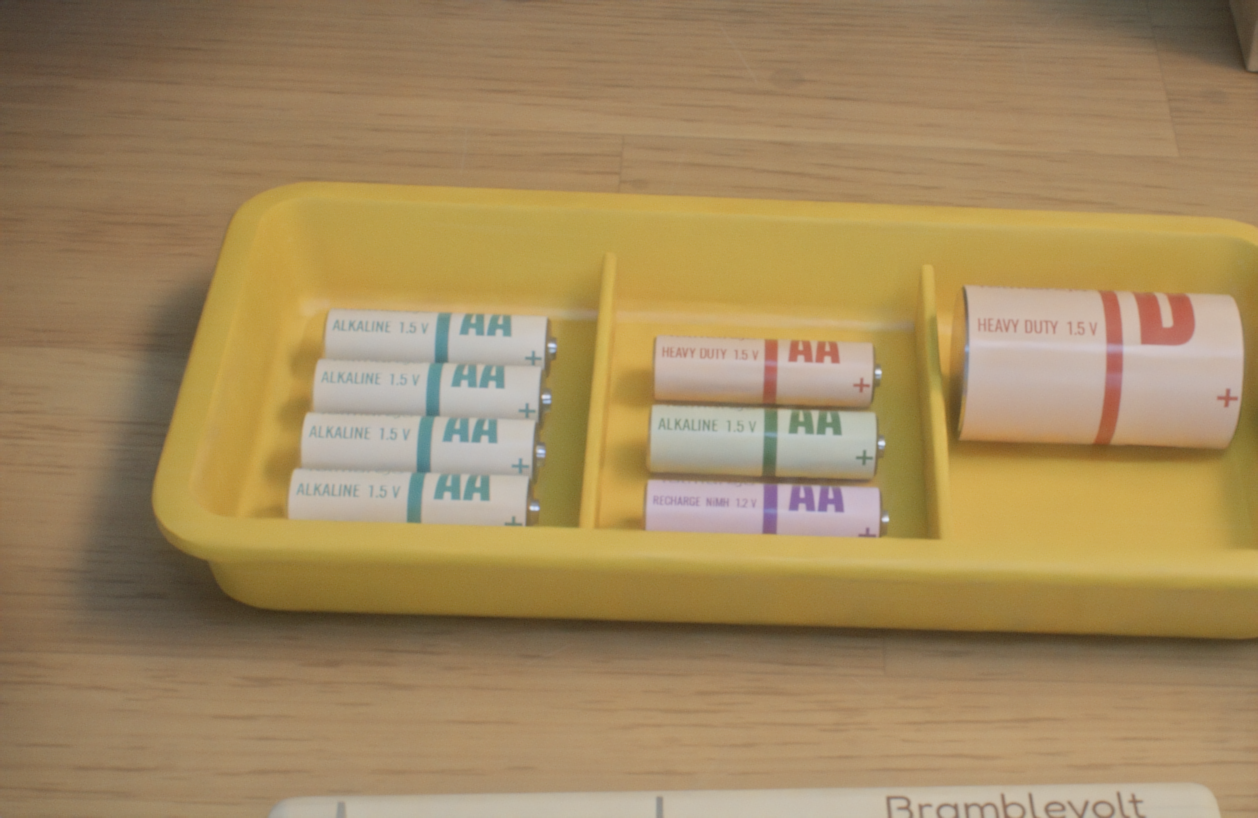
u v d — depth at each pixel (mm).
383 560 446
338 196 524
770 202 533
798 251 534
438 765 445
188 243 556
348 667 461
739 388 512
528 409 500
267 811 434
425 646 467
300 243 528
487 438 487
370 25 630
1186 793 420
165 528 448
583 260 534
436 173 583
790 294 540
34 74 603
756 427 495
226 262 505
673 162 593
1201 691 471
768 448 494
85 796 434
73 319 533
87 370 521
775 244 533
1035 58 639
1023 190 593
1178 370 497
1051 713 464
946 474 482
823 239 532
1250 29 636
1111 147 610
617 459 505
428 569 458
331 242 529
